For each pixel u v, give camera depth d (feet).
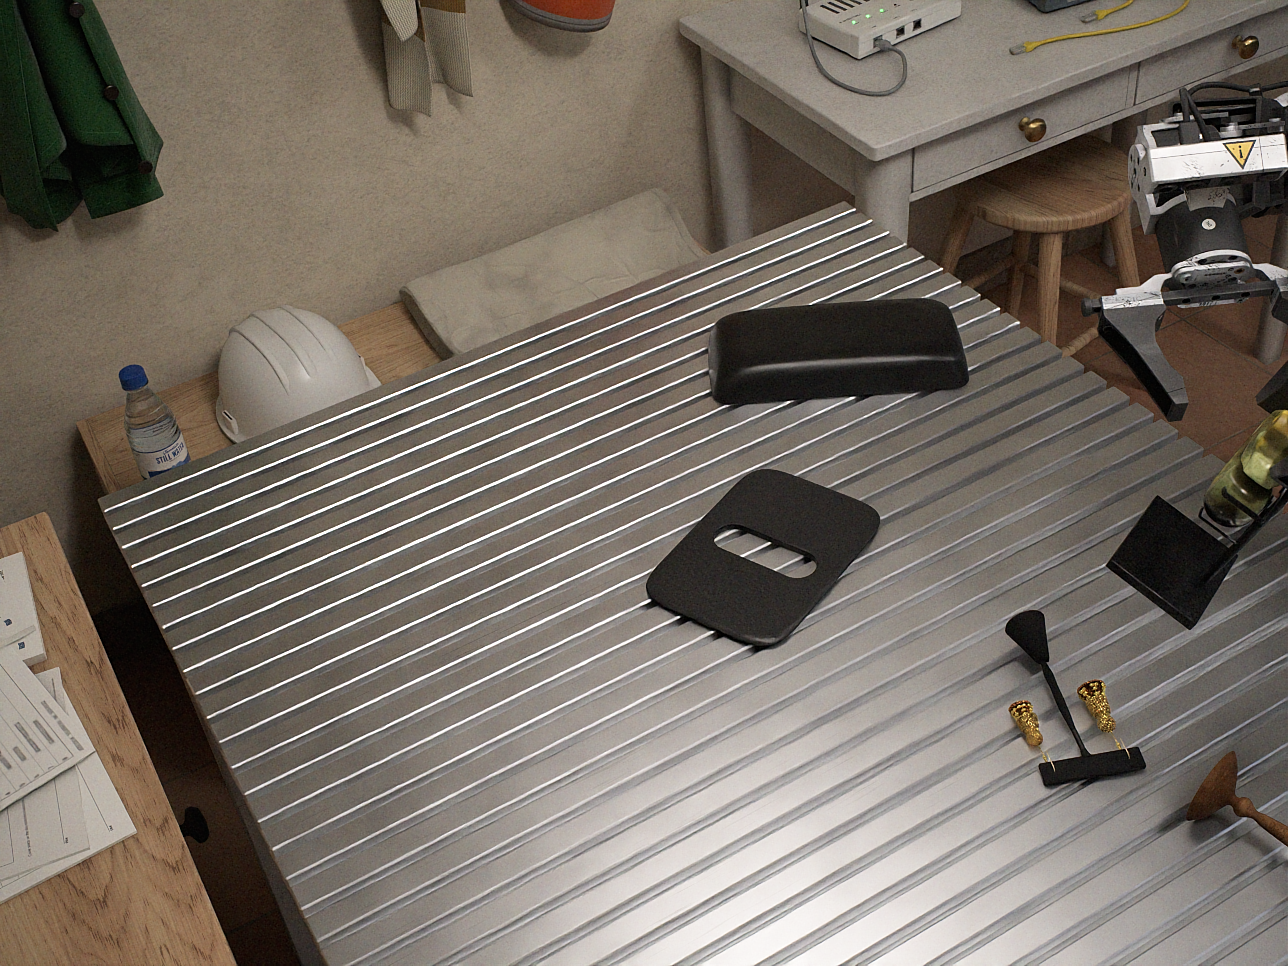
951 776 3.886
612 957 3.598
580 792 3.949
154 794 4.092
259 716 4.240
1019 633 4.095
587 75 7.722
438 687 4.263
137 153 6.452
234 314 7.466
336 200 7.407
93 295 7.056
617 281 7.679
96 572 7.871
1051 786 3.836
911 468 4.778
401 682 4.289
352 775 4.058
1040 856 3.733
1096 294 8.985
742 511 4.658
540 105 7.682
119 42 6.505
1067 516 4.557
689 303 5.555
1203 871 3.618
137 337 7.278
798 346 5.093
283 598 4.584
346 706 4.240
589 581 4.526
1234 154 3.415
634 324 5.486
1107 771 3.824
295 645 4.433
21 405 7.173
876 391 5.059
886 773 3.910
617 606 4.438
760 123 7.638
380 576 4.619
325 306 7.693
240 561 4.723
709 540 4.575
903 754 3.979
